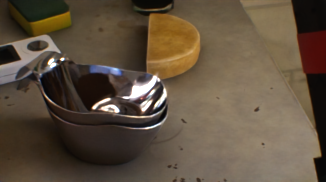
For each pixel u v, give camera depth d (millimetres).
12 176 828
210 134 879
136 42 1061
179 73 983
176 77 983
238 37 1063
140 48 1047
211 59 1017
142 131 783
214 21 1104
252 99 935
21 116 922
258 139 868
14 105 942
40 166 841
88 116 782
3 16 1140
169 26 1037
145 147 825
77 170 833
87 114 780
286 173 817
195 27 1091
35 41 1017
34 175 828
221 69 995
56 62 859
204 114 912
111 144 800
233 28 1085
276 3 2104
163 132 885
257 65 1000
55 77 860
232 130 884
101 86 876
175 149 858
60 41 1071
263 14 2114
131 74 850
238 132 880
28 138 885
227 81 971
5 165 845
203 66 1003
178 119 906
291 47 2192
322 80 600
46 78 848
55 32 1093
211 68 998
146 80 836
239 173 819
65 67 865
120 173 826
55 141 878
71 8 1154
